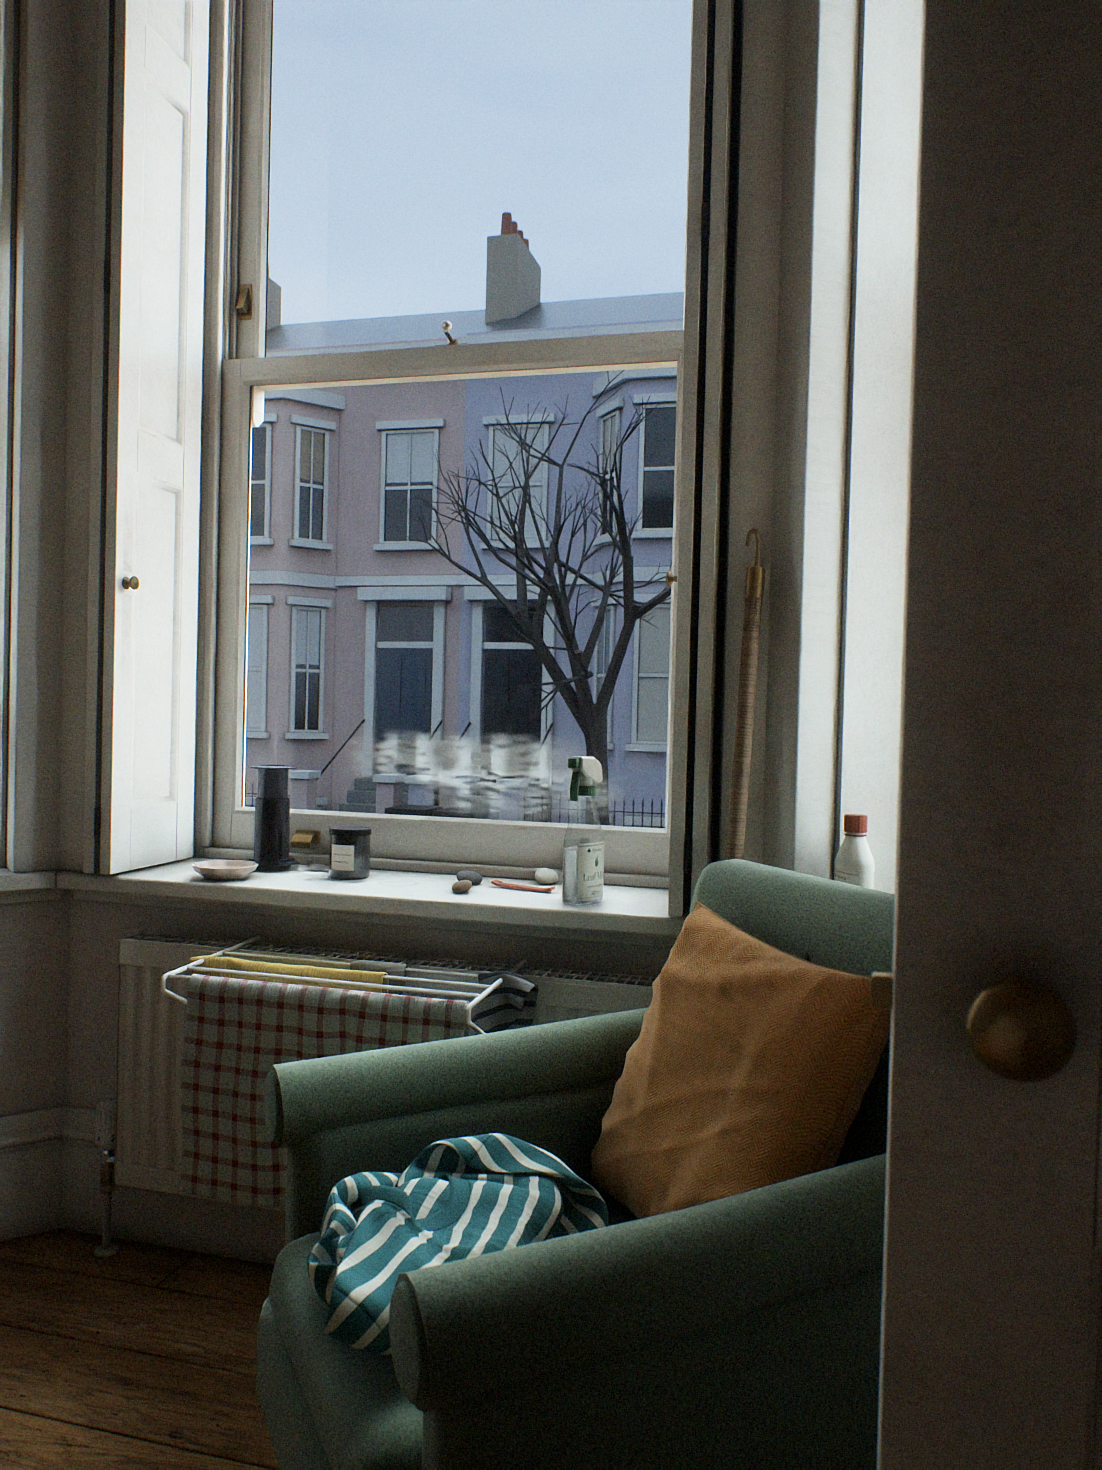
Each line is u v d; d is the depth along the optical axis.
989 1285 0.596
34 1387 1.560
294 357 2.130
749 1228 0.849
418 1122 1.234
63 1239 1.990
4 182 2.009
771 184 1.625
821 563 1.577
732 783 1.579
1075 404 0.580
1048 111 0.582
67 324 1.945
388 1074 1.226
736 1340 0.837
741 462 1.641
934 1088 0.603
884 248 1.597
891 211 1.600
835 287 1.574
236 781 2.180
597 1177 1.235
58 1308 1.764
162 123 1.986
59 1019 2.042
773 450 1.629
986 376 0.592
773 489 1.628
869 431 1.594
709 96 1.656
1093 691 0.579
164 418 2.017
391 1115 1.223
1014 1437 0.593
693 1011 1.175
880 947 1.100
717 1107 1.097
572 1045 1.319
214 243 2.150
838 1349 0.878
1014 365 0.588
